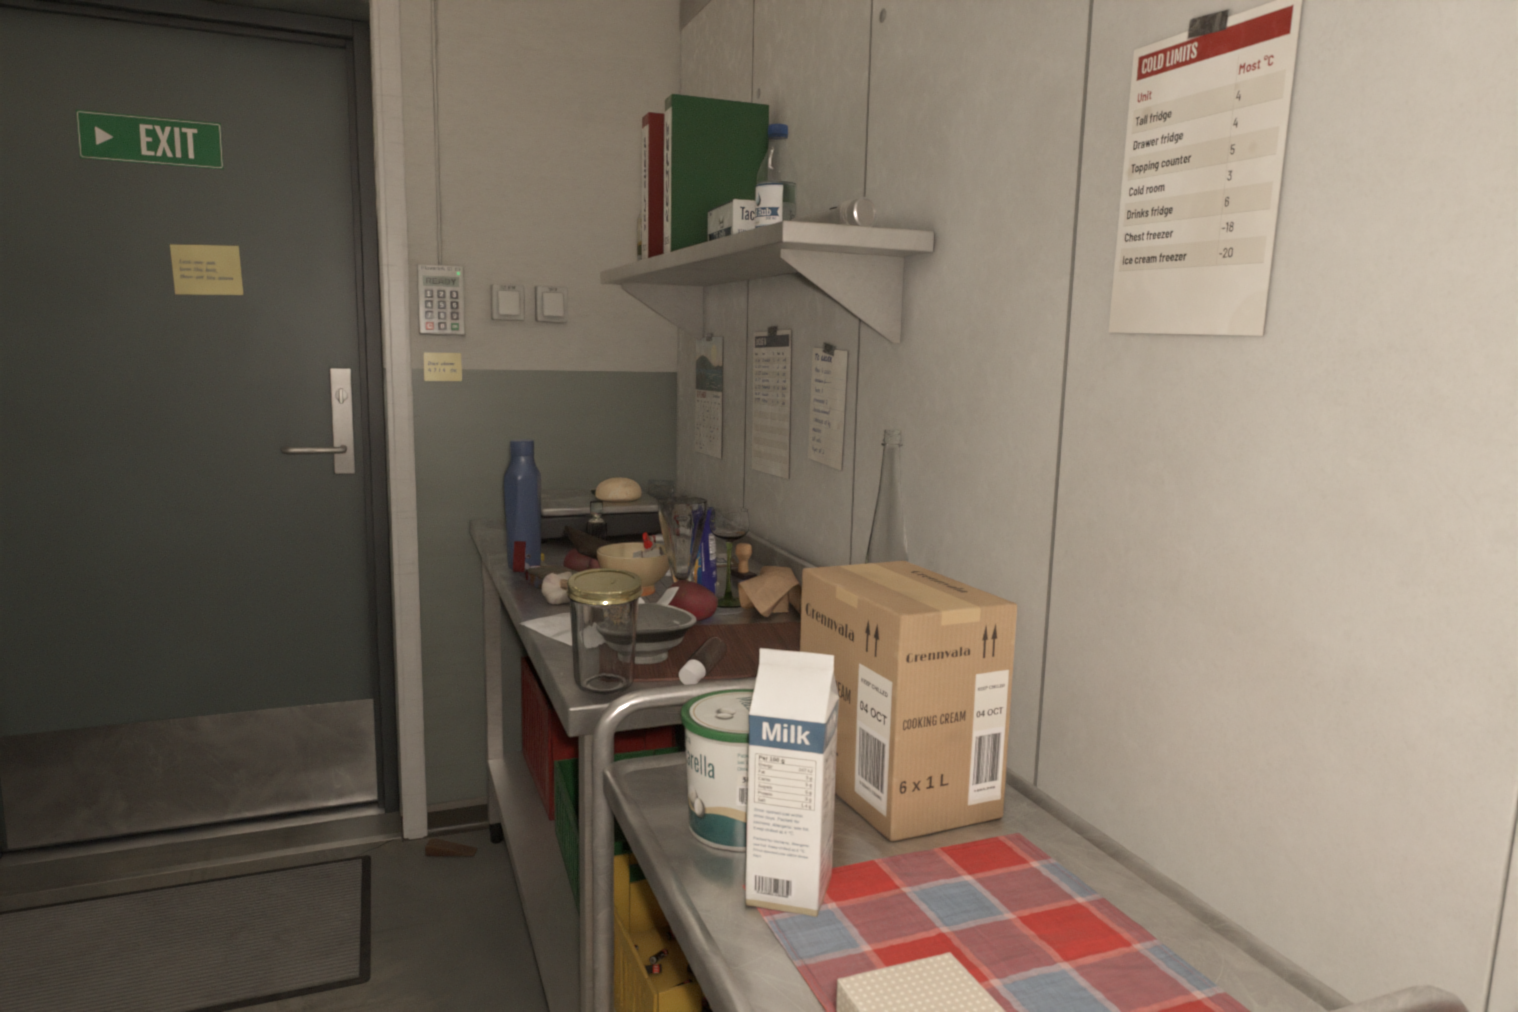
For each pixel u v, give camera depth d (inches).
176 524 99.64
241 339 99.16
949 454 56.33
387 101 92.24
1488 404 28.91
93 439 95.86
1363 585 32.82
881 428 63.82
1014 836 41.30
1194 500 39.49
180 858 99.18
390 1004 78.32
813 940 33.70
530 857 82.82
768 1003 30.50
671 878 36.97
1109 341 43.72
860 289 59.49
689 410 102.91
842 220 56.88
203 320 97.68
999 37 50.45
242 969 81.82
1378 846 32.66
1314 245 34.05
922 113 57.70
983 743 41.84
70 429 95.04
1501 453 28.63
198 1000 77.90
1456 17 29.35
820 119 70.67
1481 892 29.61
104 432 96.11
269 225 98.47
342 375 102.87
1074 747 46.99
